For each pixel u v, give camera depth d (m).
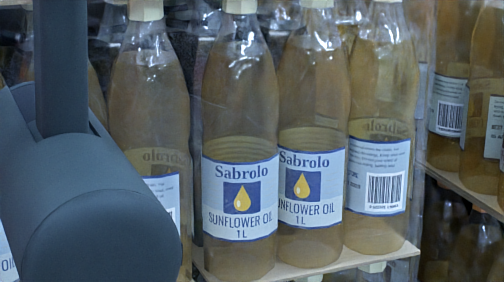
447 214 1.273
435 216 1.298
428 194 1.333
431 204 1.340
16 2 0.673
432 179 1.332
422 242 1.323
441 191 1.286
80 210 0.355
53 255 0.354
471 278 1.233
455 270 1.251
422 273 1.338
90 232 0.356
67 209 0.355
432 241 1.313
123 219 0.361
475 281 1.229
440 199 1.286
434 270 1.265
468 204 1.265
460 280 1.248
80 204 0.356
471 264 1.227
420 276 1.342
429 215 1.346
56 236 0.353
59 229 0.353
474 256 1.220
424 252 1.325
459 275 1.247
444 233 1.286
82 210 0.355
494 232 1.194
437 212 1.292
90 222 0.356
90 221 0.356
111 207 0.359
